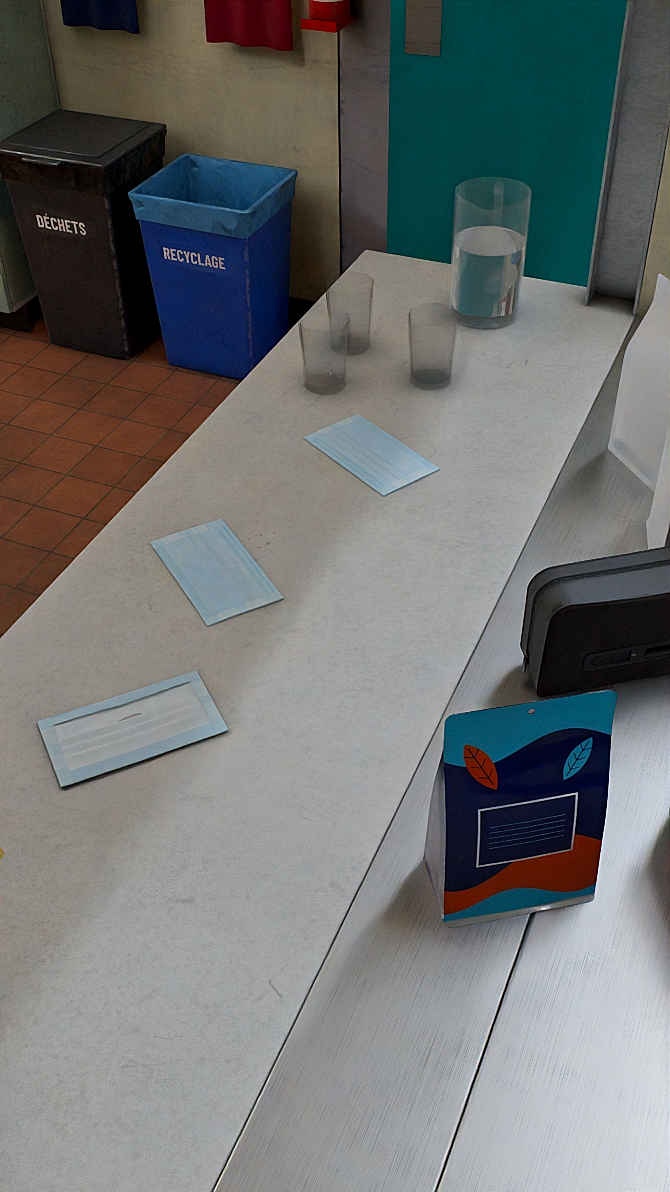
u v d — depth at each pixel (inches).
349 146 130.26
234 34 125.39
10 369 140.82
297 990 37.76
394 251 125.25
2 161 129.06
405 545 55.38
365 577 53.62
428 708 47.26
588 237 116.44
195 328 135.50
